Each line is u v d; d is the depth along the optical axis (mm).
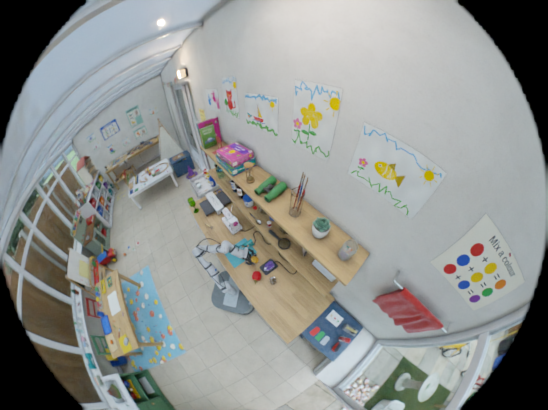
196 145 2774
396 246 493
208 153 1217
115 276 1232
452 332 239
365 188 514
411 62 165
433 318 320
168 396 630
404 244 456
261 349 1320
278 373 1104
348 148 489
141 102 2768
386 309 563
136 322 1290
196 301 1675
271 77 548
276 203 843
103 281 1134
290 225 750
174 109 2788
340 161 547
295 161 754
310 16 243
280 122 681
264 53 479
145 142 3469
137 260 1958
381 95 294
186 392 766
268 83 583
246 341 1383
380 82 272
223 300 1473
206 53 758
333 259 629
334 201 681
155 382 730
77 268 909
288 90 534
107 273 1676
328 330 1001
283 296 1144
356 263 608
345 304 1077
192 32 686
